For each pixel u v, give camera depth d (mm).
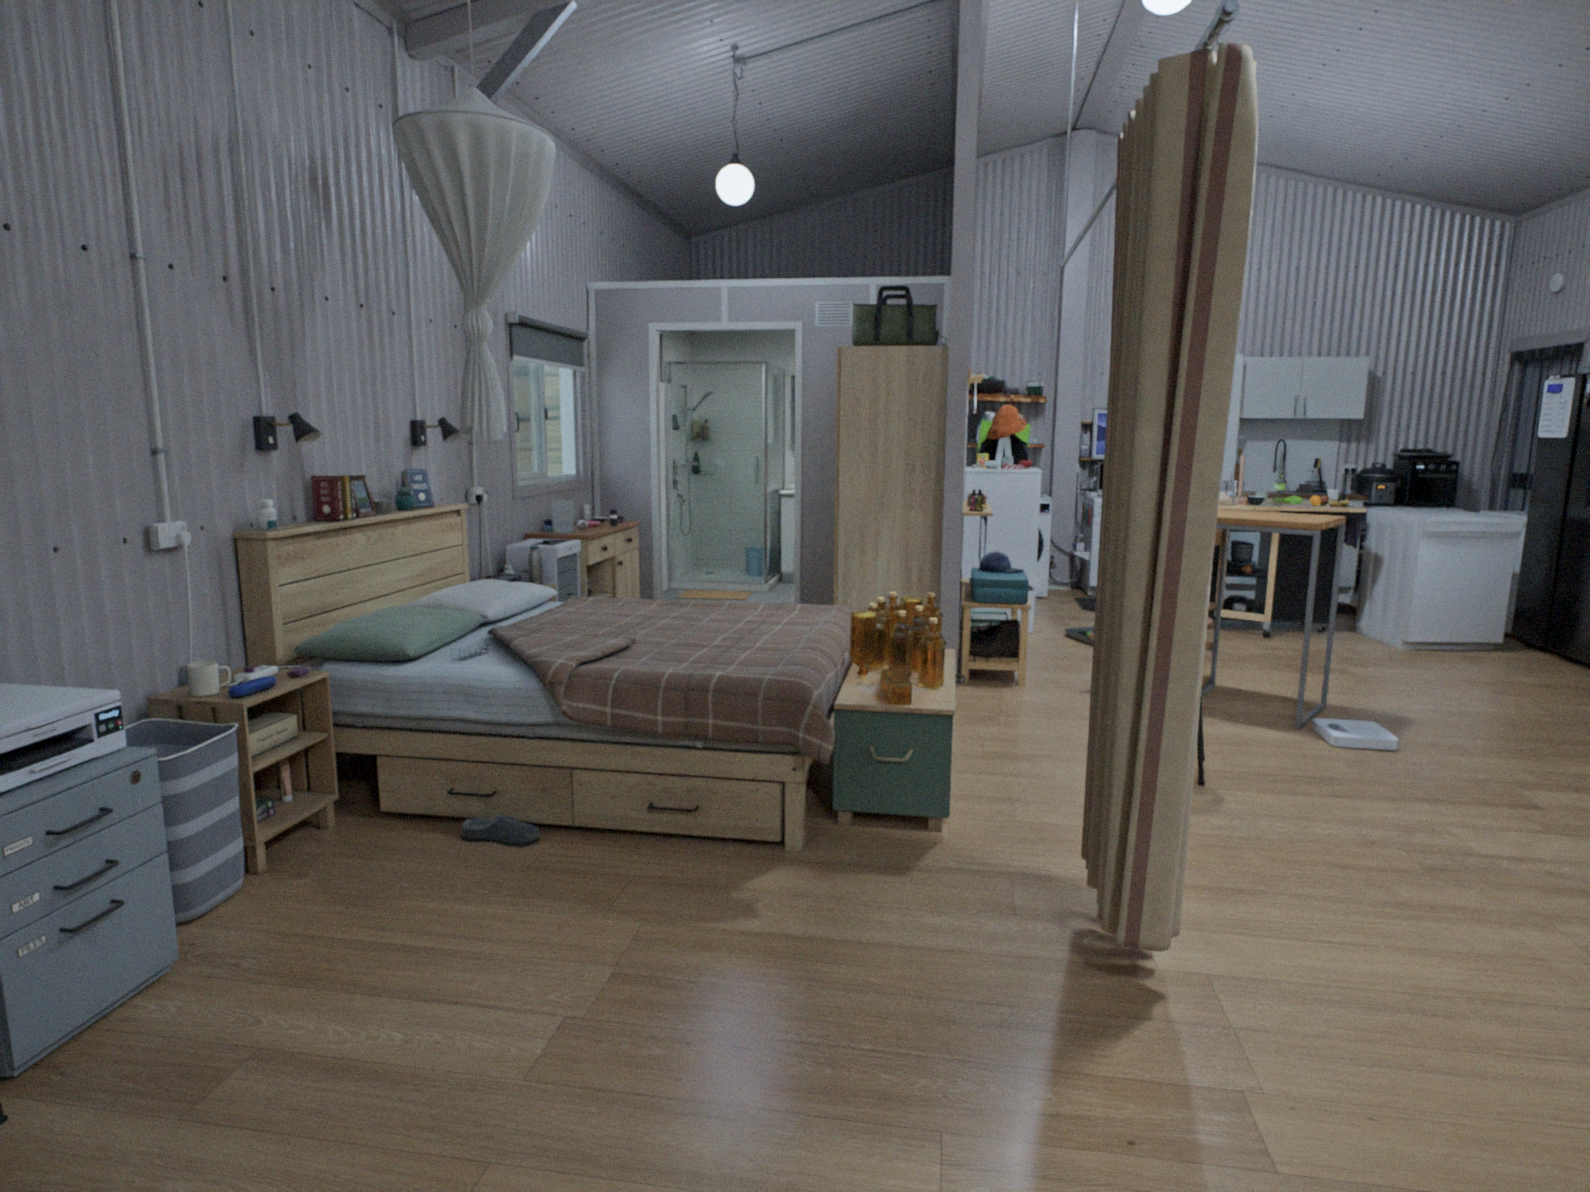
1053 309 8325
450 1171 1779
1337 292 7956
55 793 2061
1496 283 7756
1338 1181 1772
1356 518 6509
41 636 2617
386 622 3453
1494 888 2926
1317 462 8051
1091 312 8291
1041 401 8226
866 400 5178
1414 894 2884
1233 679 5404
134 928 2276
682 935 2618
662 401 8027
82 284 2692
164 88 2949
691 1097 1982
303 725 3364
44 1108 1935
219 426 3208
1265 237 7975
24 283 2534
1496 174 6922
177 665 3081
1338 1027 2233
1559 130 6029
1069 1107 1961
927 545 5256
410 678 3249
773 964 2479
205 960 2477
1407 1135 1889
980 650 5295
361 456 3980
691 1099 1976
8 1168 1778
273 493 3473
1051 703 4896
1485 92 5749
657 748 3156
